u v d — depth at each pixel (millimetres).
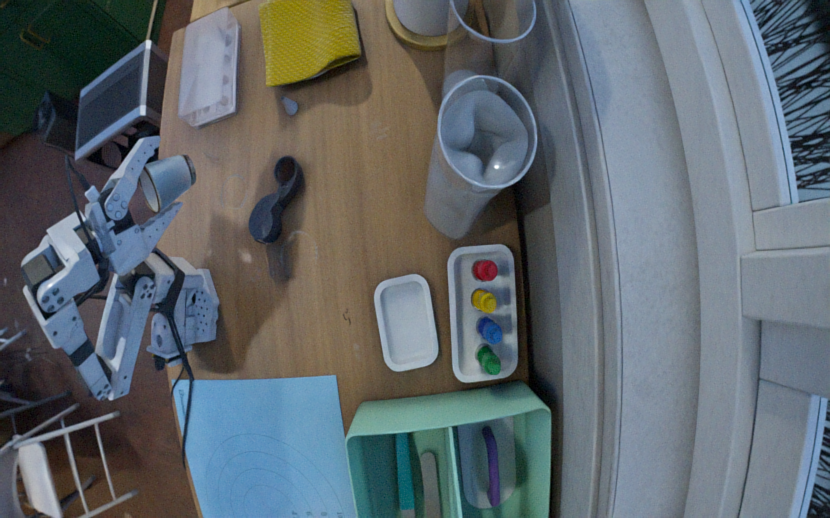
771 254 130
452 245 375
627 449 197
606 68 208
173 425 1148
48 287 133
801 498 100
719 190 173
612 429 203
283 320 372
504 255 358
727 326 171
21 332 1120
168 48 1215
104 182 1190
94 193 178
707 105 171
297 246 375
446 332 371
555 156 268
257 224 344
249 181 378
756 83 136
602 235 215
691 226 203
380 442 363
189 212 377
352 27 357
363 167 378
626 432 197
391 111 381
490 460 323
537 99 288
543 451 298
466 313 371
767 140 136
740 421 155
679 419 197
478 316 370
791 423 116
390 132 380
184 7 1224
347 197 377
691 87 184
